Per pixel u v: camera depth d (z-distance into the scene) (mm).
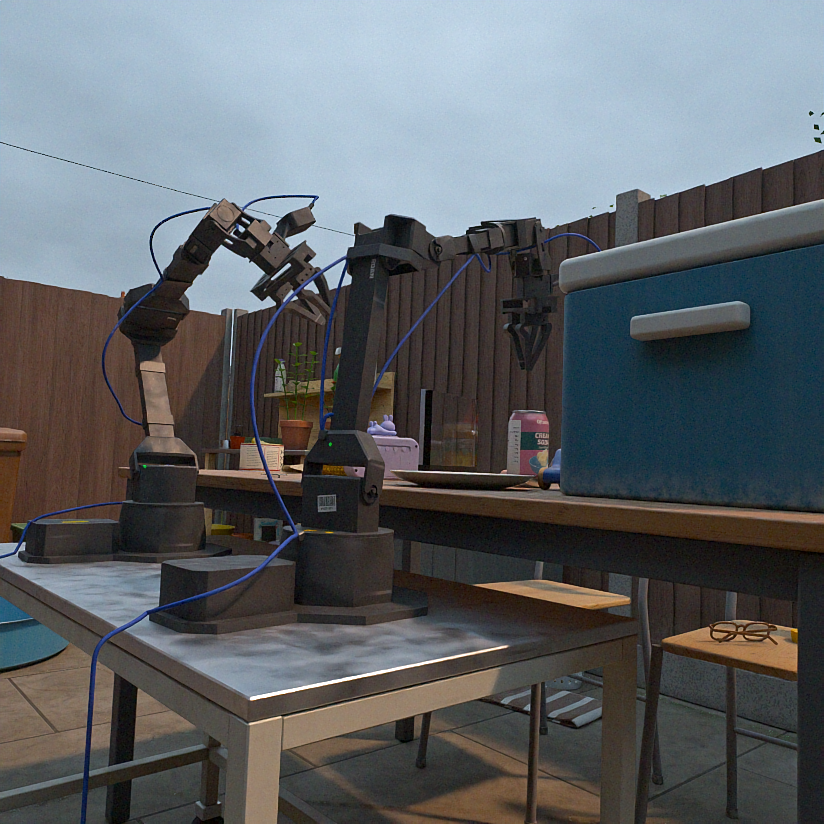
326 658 579
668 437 753
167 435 1202
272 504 1124
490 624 728
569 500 713
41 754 1858
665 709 2396
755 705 2312
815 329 652
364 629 685
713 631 1369
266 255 1072
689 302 746
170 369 5012
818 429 643
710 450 718
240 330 5224
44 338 4498
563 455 858
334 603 742
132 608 740
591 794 1746
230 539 1405
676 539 612
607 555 662
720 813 1671
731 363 708
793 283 669
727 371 710
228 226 1042
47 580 882
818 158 2291
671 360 757
